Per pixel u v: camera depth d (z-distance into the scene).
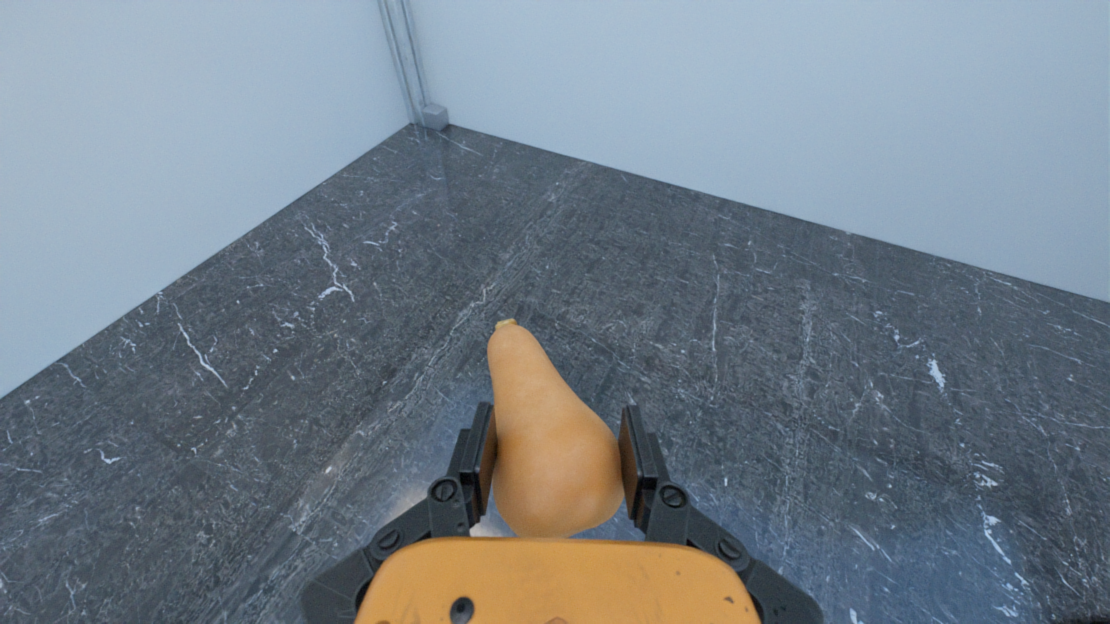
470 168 0.714
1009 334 0.503
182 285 0.520
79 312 0.448
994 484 0.385
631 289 0.536
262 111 0.549
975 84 0.445
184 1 0.435
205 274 0.534
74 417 0.404
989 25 0.409
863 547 0.348
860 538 0.352
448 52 0.701
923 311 0.524
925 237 0.583
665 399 0.434
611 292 0.532
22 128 0.365
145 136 0.446
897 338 0.495
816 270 0.569
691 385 0.445
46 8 0.353
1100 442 0.415
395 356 0.460
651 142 0.659
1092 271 0.525
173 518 0.349
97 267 0.448
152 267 0.496
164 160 0.469
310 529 0.346
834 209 0.610
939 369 0.467
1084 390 0.454
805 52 0.489
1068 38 0.394
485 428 0.156
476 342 0.475
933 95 0.467
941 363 0.473
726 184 0.656
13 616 0.304
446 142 0.770
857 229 0.617
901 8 0.427
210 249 0.551
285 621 0.306
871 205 0.583
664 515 0.124
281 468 0.378
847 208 0.601
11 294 0.396
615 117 0.655
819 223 0.636
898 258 0.589
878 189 0.564
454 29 0.665
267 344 0.466
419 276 0.541
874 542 0.350
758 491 0.375
